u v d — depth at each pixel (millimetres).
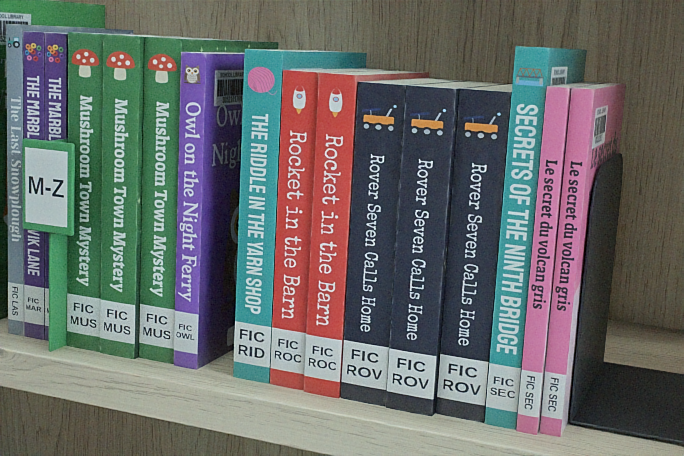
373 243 558
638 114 752
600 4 751
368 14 817
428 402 559
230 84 612
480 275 542
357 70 633
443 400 561
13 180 646
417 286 551
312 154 565
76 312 640
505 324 540
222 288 634
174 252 611
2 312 697
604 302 632
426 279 548
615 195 620
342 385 578
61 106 624
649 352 702
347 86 549
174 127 598
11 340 652
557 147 514
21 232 650
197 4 872
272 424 572
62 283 636
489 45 785
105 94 607
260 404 573
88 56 609
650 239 762
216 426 586
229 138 619
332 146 557
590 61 759
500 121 526
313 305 576
